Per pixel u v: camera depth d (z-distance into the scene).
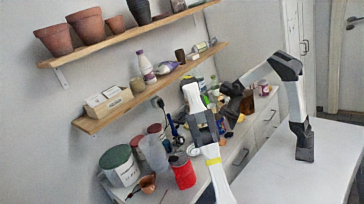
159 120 1.374
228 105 1.067
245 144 1.188
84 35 0.850
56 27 0.734
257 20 1.360
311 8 1.697
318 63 2.206
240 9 1.397
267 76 1.509
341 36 2.022
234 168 1.115
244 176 0.876
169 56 1.391
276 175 0.835
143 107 1.270
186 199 0.846
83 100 0.952
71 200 1.002
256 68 0.884
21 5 0.814
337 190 0.728
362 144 0.868
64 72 0.933
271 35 1.348
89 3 0.986
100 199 1.112
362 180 1.047
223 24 1.535
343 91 2.260
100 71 1.055
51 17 0.878
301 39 1.567
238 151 1.132
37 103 0.867
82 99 1.002
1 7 0.784
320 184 0.754
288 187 0.774
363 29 1.947
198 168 0.980
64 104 0.944
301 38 1.564
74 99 0.975
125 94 0.984
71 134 0.977
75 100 0.978
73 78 0.963
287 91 0.837
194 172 0.903
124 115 1.178
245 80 0.945
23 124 0.840
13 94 0.811
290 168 0.845
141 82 1.044
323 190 0.735
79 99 0.991
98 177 1.077
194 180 0.893
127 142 1.208
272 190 0.782
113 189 1.011
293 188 0.765
